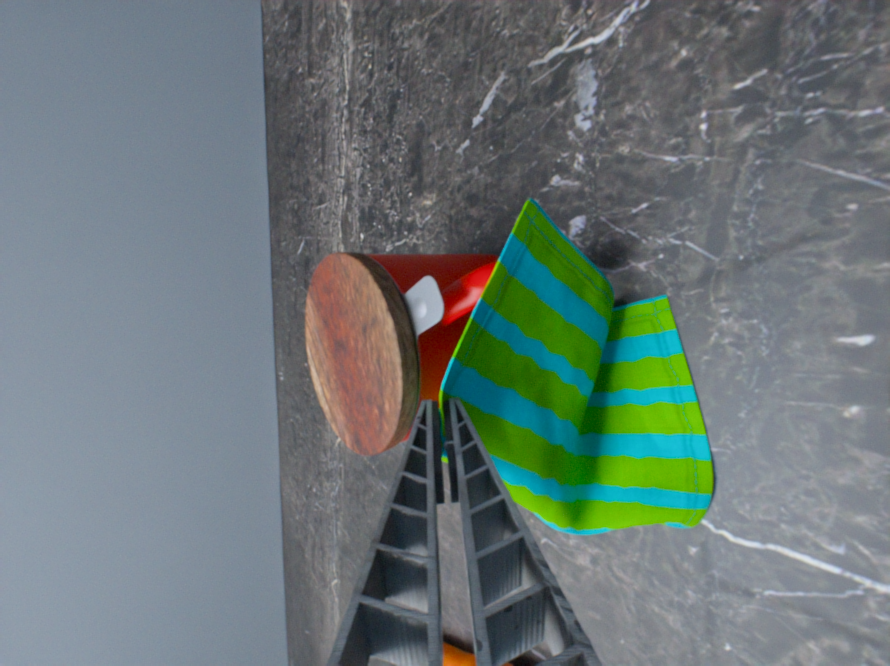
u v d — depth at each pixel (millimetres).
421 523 78
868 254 116
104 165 417
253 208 522
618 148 167
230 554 668
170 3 410
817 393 129
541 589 62
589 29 170
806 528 136
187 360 529
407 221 292
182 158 457
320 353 192
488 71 215
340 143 356
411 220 288
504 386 135
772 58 126
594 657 53
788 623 143
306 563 627
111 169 421
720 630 161
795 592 140
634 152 163
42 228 402
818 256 124
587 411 192
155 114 430
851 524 126
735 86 134
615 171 170
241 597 711
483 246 236
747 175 135
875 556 123
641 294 168
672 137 151
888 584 122
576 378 153
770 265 134
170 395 529
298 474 595
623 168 167
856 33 112
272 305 579
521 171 208
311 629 658
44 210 399
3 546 464
